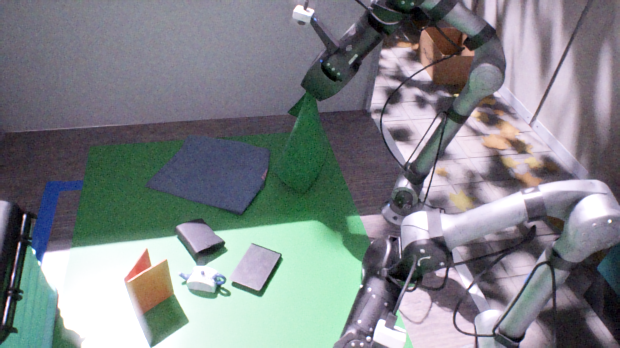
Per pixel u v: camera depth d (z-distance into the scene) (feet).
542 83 9.207
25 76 4.134
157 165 4.258
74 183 4.011
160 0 3.967
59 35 3.968
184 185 4.081
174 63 4.373
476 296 3.491
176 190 4.023
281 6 4.244
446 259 2.161
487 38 2.858
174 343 3.000
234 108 4.853
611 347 5.947
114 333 3.017
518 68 9.873
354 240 3.779
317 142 3.761
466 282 3.581
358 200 4.146
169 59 4.335
